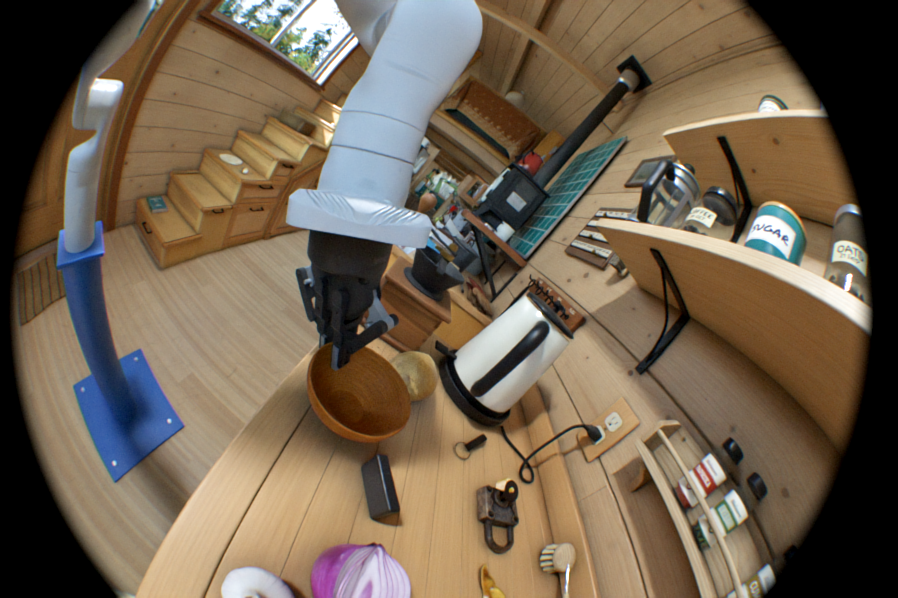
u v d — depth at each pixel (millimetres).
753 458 84
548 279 935
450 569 160
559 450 397
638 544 154
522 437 462
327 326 245
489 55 2118
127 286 555
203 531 66
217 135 1019
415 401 353
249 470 134
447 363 467
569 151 1238
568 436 416
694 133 233
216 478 106
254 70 845
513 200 1284
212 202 1015
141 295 625
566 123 2324
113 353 248
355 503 176
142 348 529
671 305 360
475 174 4204
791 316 58
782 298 67
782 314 71
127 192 525
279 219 1845
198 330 856
